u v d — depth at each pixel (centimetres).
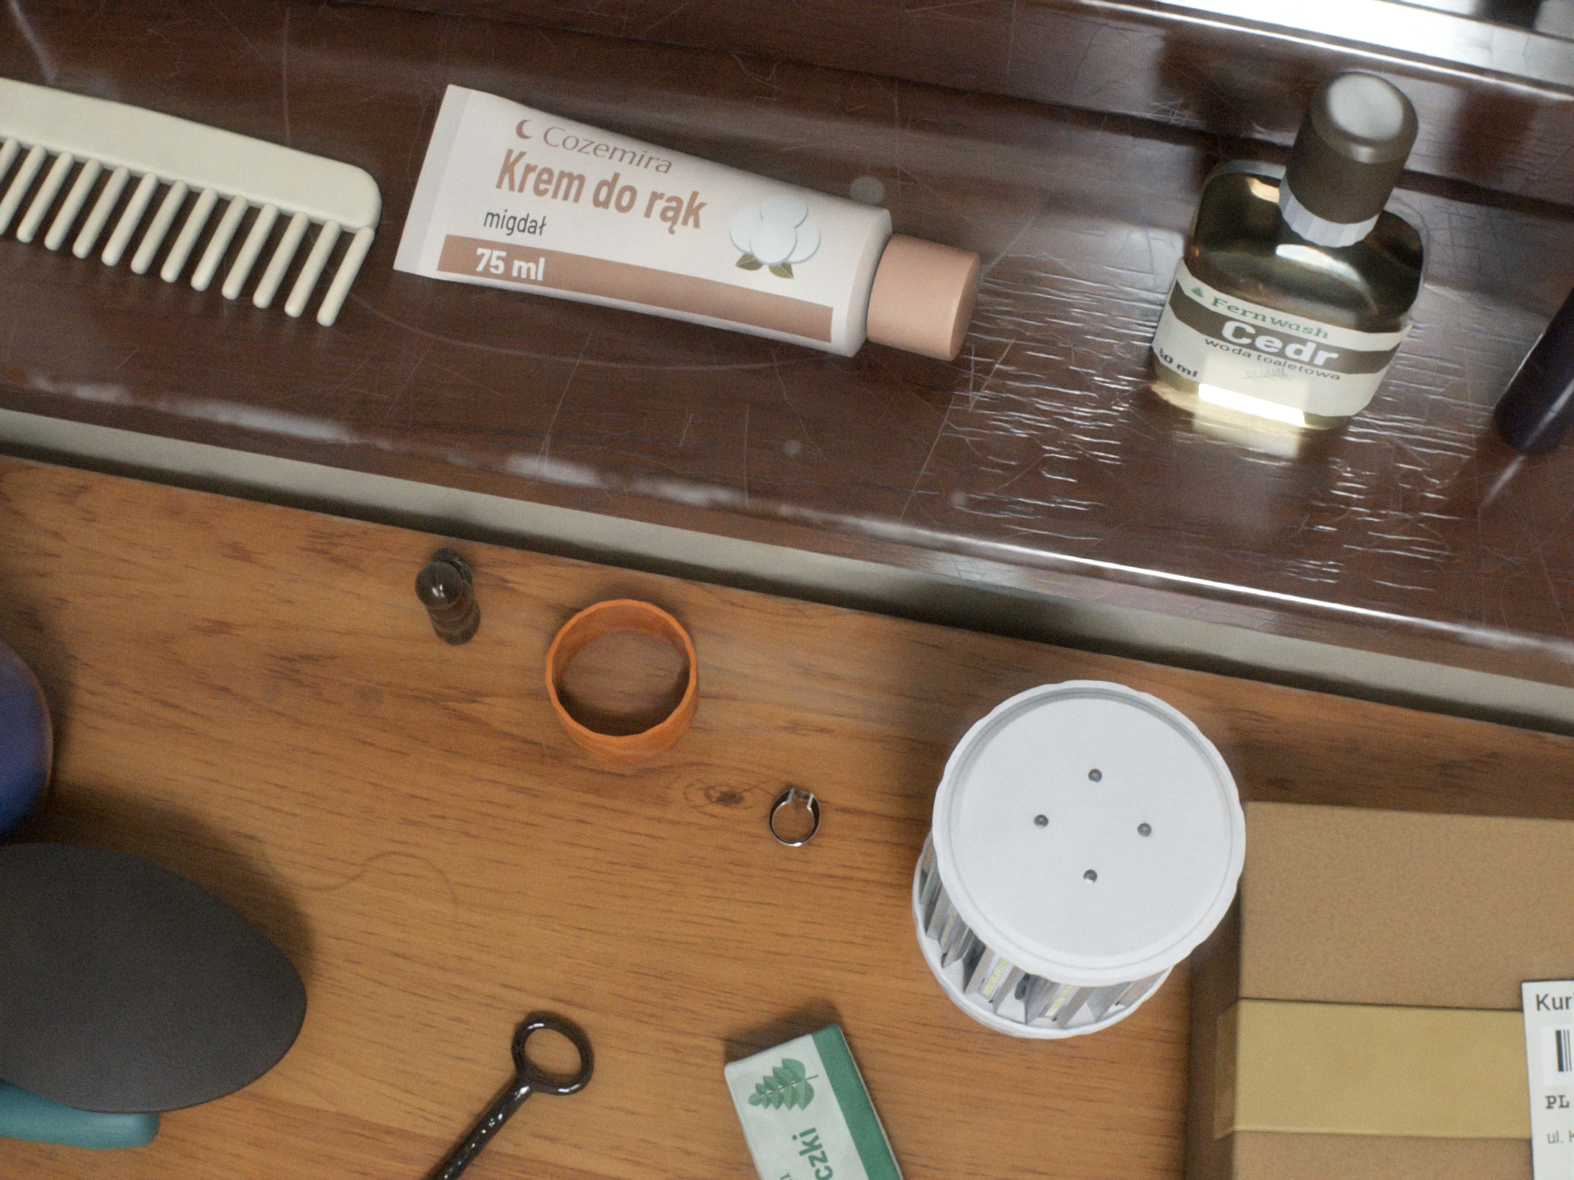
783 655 82.4
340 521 84.9
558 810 79.8
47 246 46.8
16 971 69.8
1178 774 60.3
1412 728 81.1
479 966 77.2
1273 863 69.7
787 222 43.4
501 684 81.9
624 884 78.6
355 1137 74.5
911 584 85.1
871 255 43.3
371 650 82.5
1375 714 81.4
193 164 47.4
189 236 46.7
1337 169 36.4
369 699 81.6
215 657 82.3
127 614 83.1
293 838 79.2
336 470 85.8
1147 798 60.0
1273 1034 67.0
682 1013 76.5
